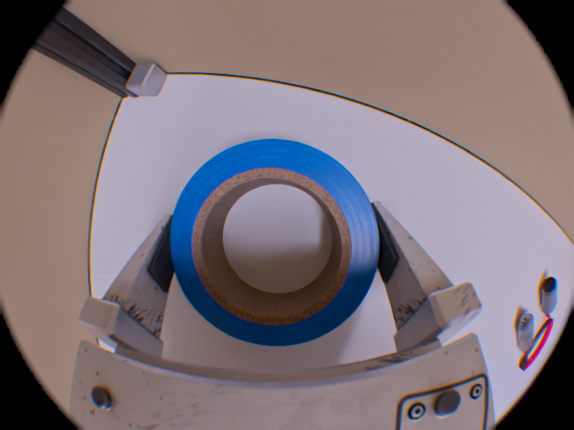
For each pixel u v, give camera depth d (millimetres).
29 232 59
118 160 116
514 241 97
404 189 104
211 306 84
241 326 83
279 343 82
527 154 60
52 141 67
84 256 114
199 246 84
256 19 59
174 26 63
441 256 103
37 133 53
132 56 87
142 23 57
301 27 60
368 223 79
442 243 103
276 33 66
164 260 79
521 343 82
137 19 53
